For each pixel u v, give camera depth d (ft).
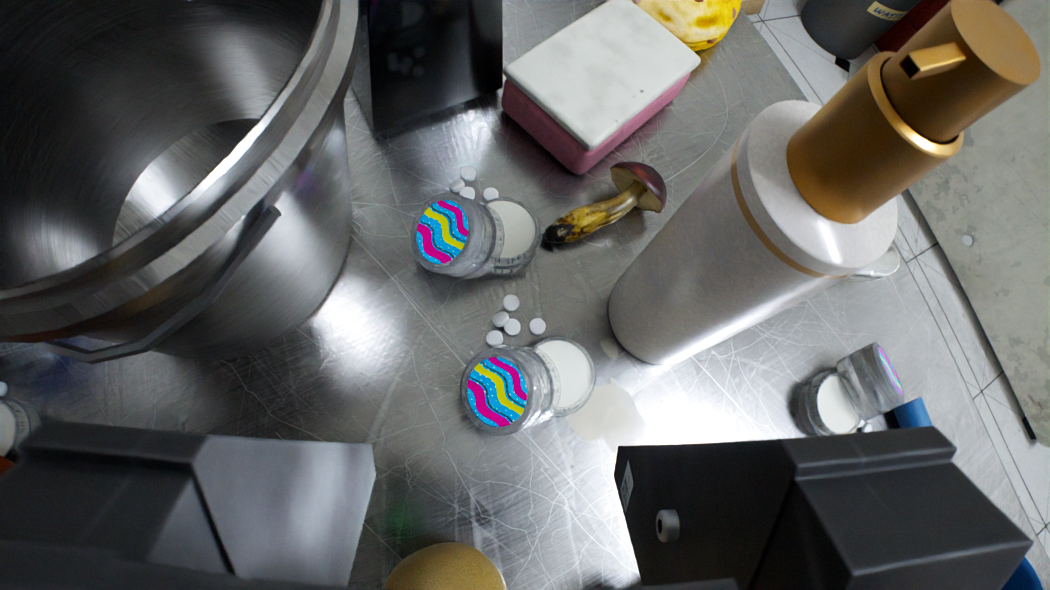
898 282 1.039
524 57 0.892
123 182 0.808
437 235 0.806
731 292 0.574
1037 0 3.075
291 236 0.570
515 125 0.994
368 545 0.753
